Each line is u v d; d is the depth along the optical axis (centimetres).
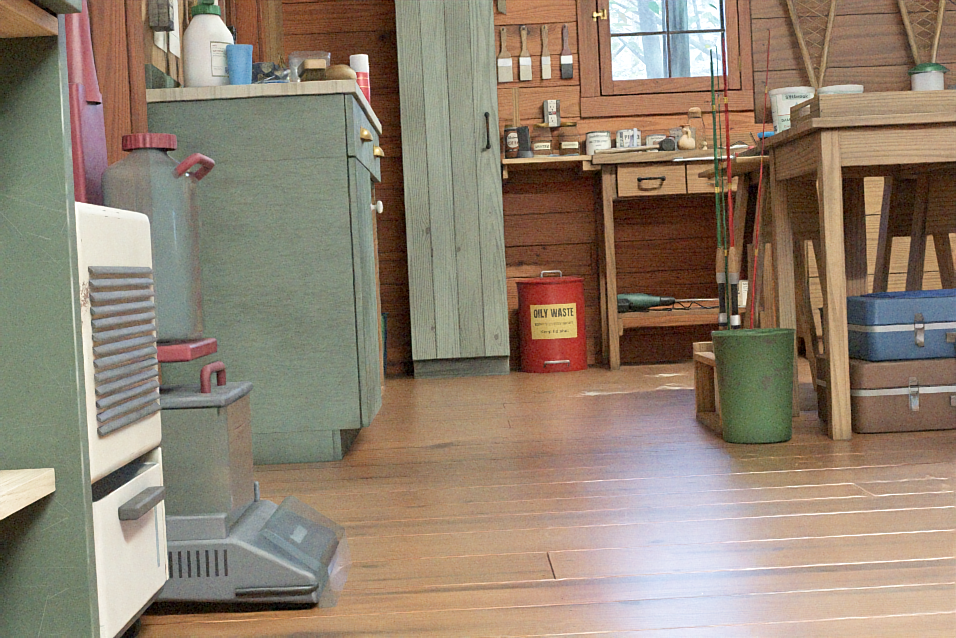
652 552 201.7
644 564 193.9
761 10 364.2
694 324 588.4
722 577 183.7
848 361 311.4
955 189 382.7
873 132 310.3
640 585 181.5
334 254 316.7
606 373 533.3
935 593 169.3
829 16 359.5
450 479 282.0
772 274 588.3
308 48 582.1
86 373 136.0
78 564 92.8
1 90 91.7
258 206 316.1
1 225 92.0
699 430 342.6
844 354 311.2
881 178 544.7
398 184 584.6
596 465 291.9
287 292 316.8
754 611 165.2
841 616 160.9
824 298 313.4
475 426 374.8
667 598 174.1
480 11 541.6
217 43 319.9
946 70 349.2
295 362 317.4
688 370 528.6
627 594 176.9
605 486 263.8
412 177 543.3
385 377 567.8
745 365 310.7
